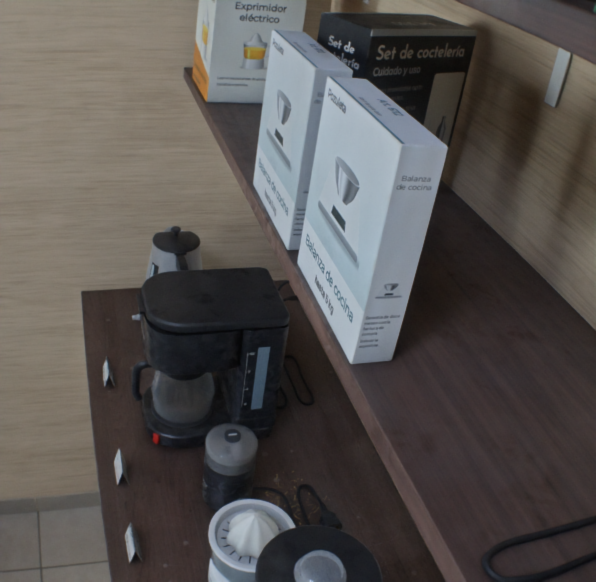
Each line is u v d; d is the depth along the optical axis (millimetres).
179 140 1579
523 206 902
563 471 569
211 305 1205
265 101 888
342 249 661
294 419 1449
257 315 1200
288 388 1531
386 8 1238
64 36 1347
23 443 1964
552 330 762
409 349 691
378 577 723
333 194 677
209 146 1613
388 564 1164
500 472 559
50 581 1938
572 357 721
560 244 834
